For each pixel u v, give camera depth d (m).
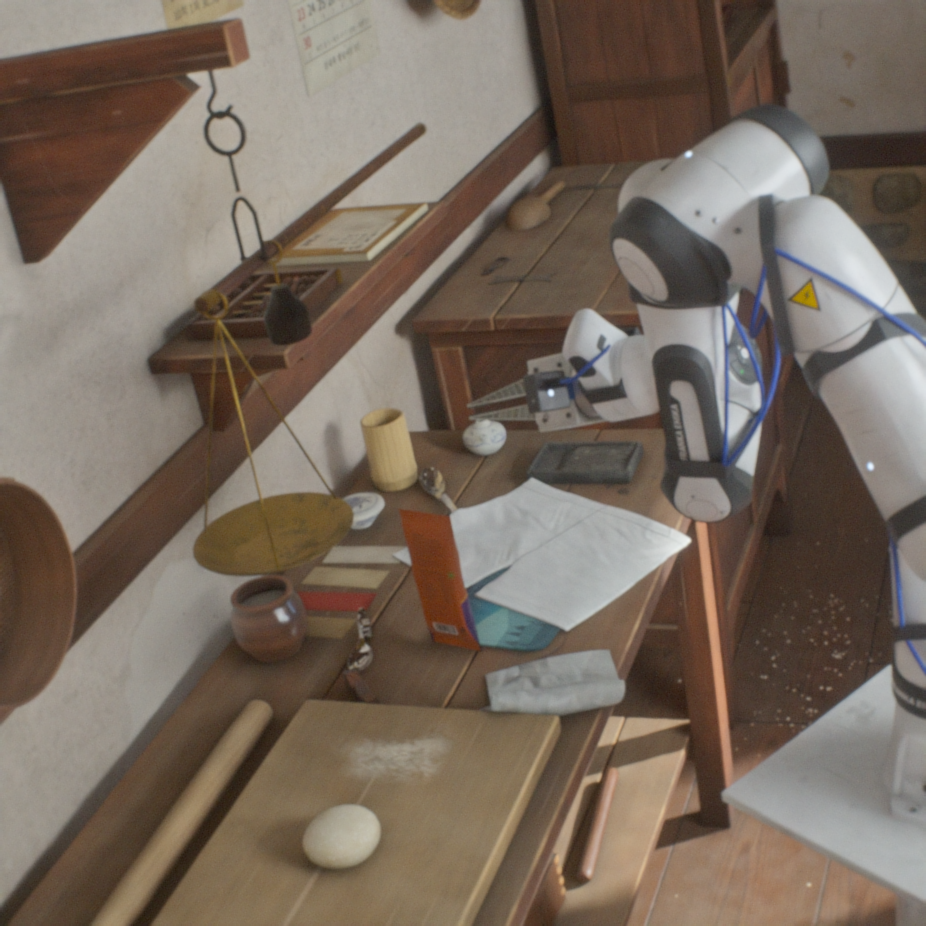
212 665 1.964
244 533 1.663
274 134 2.220
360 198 2.500
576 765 1.647
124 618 1.860
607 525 2.097
